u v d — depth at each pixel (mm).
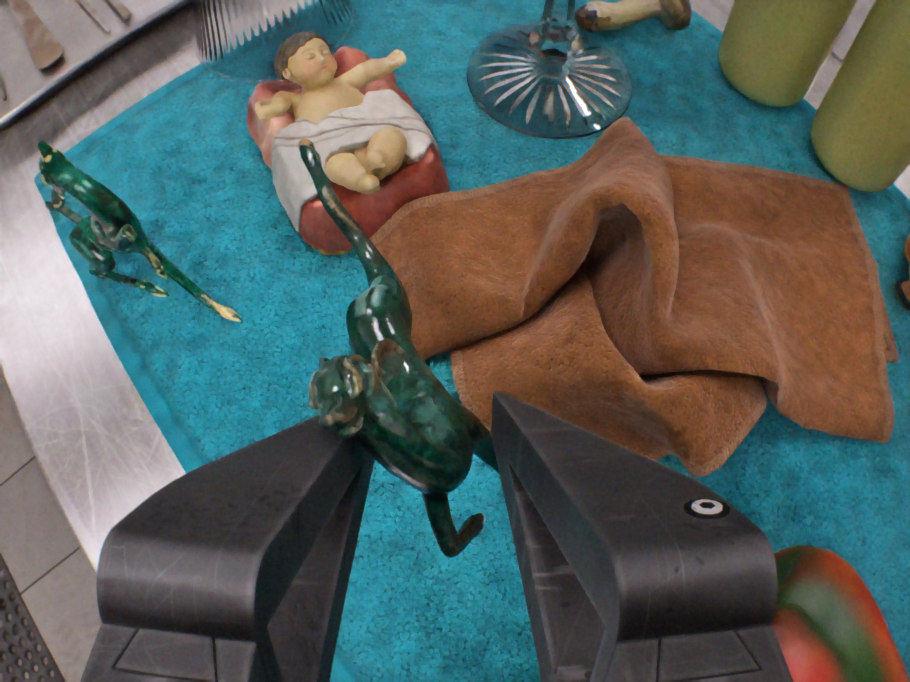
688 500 84
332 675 211
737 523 77
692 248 253
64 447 245
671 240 206
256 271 269
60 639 982
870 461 236
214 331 259
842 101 249
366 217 260
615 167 235
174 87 311
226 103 305
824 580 162
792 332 247
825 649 146
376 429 111
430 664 213
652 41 319
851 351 246
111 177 290
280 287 266
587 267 263
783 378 225
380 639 216
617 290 230
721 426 210
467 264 248
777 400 218
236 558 70
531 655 213
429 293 245
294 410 247
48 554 1039
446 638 216
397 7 328
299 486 90
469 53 314
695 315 219
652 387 205
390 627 217
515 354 233
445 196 262
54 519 1063
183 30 334
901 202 283
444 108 300
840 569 166
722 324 216
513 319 238
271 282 267
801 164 290
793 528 227
